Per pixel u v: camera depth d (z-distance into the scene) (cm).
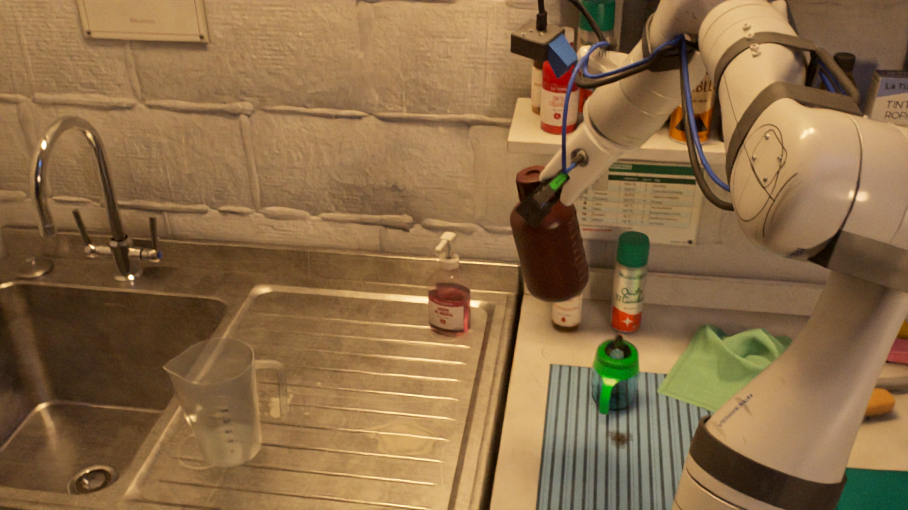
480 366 145.9
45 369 178.4
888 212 49.8
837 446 52.9
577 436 131.3
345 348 151.1
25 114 161.4
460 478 124.6
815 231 50.4
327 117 152.6
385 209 160.3
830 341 54.2
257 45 147.8
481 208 157.0
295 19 144.5
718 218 151.2
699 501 55.6
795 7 131.6
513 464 126.7
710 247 154.3
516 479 124.2
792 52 64.0
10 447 170.9
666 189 149.4
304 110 152.5
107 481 163.0
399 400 139.7
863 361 52.6
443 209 158.5
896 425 132.5
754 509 53.3
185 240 169.3
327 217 163.0
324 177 158.8
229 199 164.4
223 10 145.5
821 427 52.7
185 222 168.5
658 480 123.7
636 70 82.8
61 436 173.3
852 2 130.1
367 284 166.6
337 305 162.0
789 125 51.5
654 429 132.3
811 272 153.8
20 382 175.7
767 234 51.7
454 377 144.3
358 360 148.3
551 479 124.1
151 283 167.8
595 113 90.9
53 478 163.8
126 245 165.5
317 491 123.7
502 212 157.0
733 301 157.1
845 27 132.1
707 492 55.2
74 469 165.7
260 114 154.4
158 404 178.6
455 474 125.9
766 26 66.4
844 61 118.8
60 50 153.9
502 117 147.7
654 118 88.1
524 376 143.2
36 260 171.2
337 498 122.2
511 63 142.7
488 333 153.3
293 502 122.0
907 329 149.0
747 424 54.8
